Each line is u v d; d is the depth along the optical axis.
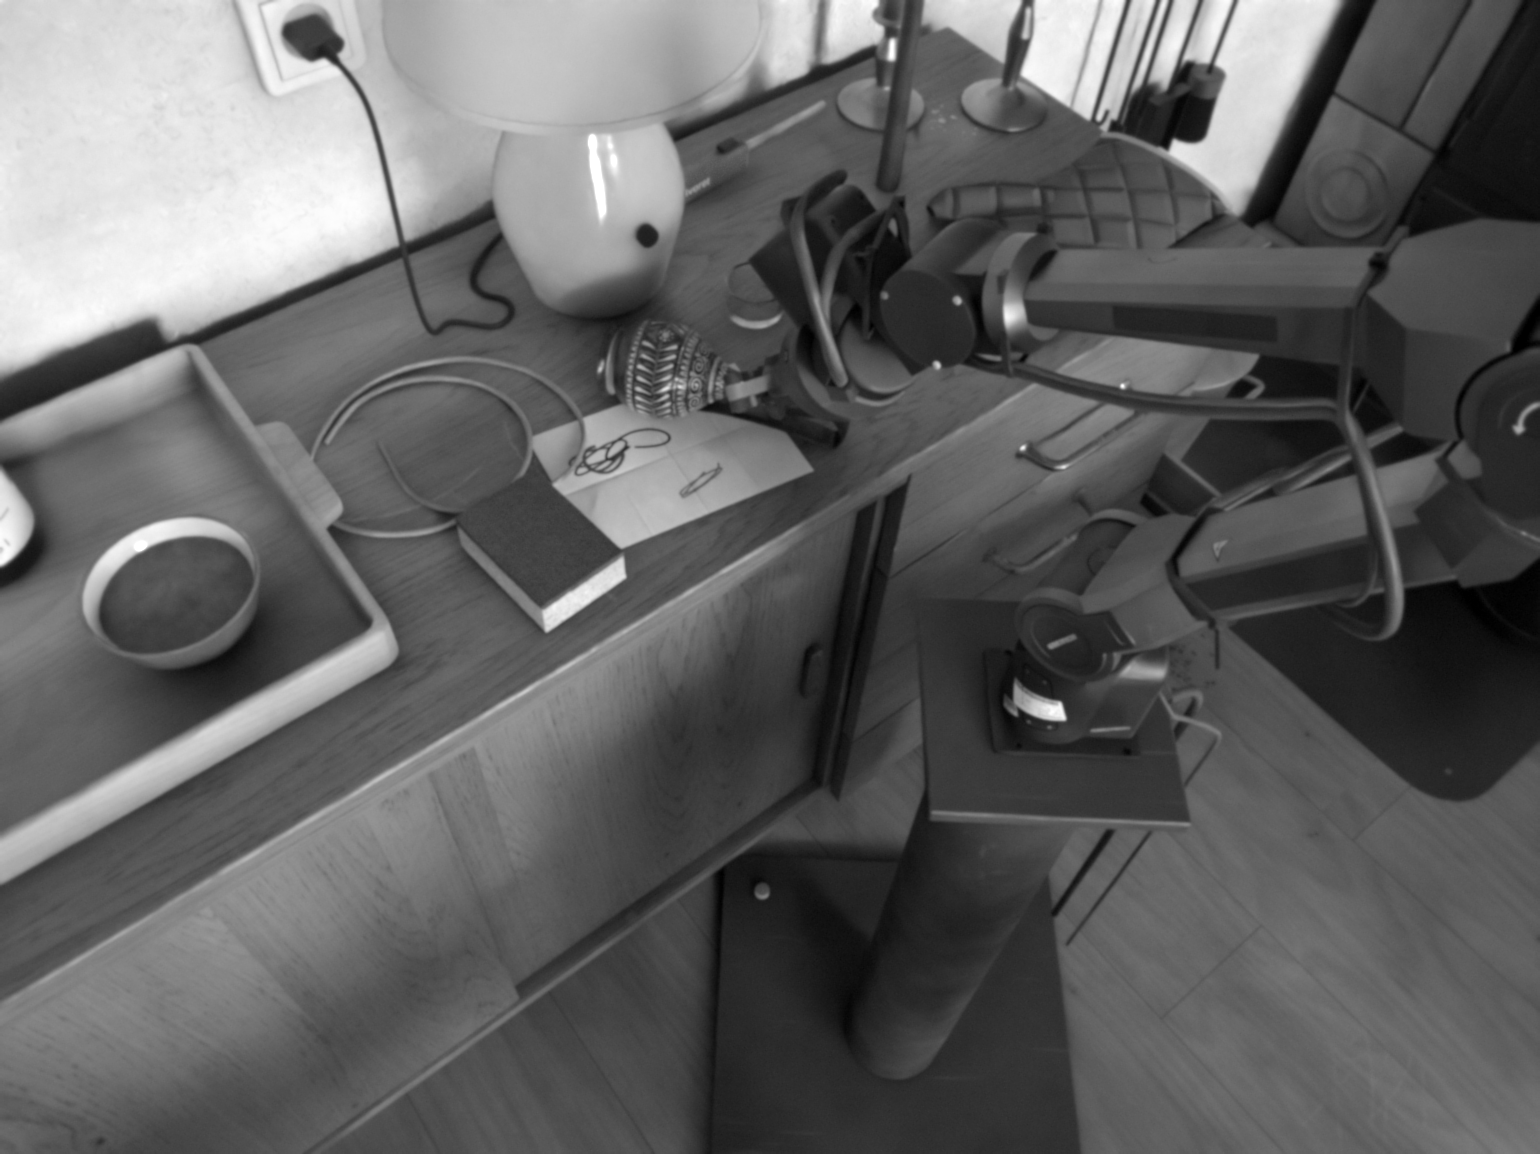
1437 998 1.460
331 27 0.841
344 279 1.018
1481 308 0.421
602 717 0.965
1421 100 1.754
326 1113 1.125
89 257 0.867
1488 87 1.670
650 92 0.747
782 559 0.975
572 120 0.746
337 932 0.897
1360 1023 1.440
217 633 0.724
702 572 0.831
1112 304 0.524
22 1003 0.661
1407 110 1.778
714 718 1.108
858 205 0.622
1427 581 0.508
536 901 1.137
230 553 0.774
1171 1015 1.439
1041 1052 1.398
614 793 1.081
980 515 1.077
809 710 1.250
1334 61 1.922
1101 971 1.467
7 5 0.730
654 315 0.980
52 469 0.859
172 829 0.711
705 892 1.510
